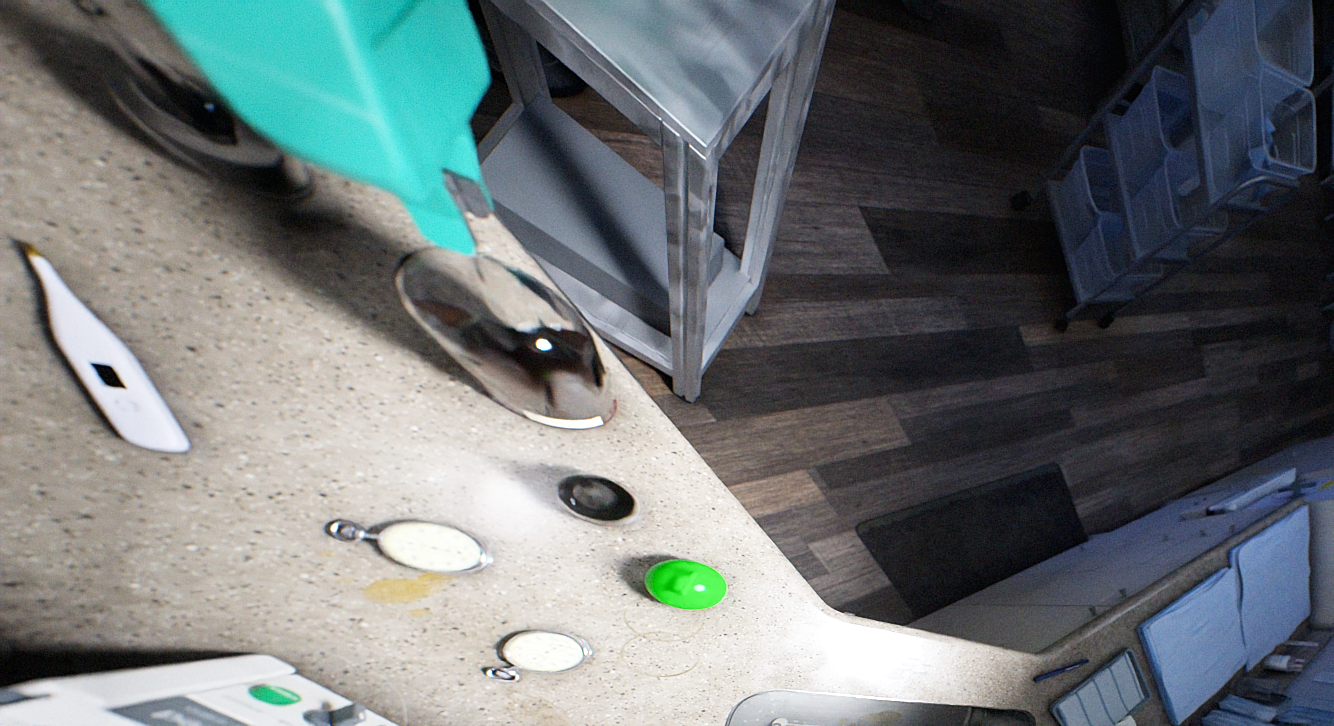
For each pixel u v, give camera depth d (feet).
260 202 0.815
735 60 1.453
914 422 4.499
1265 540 3.727
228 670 0.813
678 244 1.889
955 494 4.968
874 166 3.776
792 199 3.483
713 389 3.447
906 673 1.902
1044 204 4.848
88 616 0.804
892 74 3.706
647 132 1.470
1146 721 3.276
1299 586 4.514
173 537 0.836
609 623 1.257
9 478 0.738
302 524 0.918
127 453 0.793
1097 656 2.720
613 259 2.453
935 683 2.009
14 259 0.705
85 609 0.801
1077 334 5.536
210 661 0.804
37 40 0.681
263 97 0.451
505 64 2.171
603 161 2.351
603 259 2.430
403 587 1.017
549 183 2.257
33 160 0.697
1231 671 3.835
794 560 4.092
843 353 3.954
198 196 0.781
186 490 0.834
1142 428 6.712
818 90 3.430
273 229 0.829
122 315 0.764
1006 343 4.946
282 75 0.442
